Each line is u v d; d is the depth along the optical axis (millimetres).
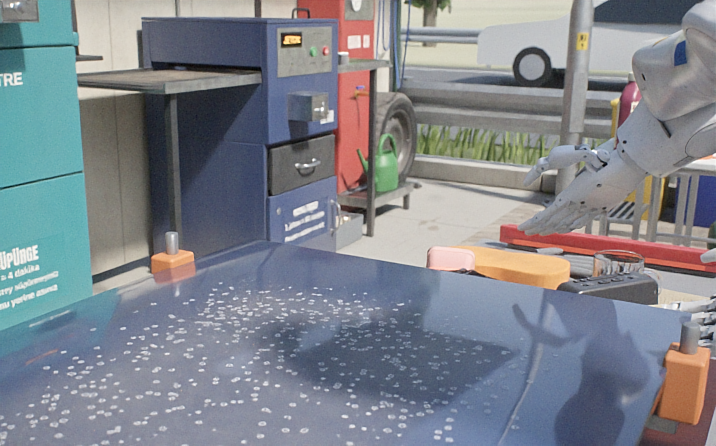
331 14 4175
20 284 2385
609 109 4866
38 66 2334
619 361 677
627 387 628
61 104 2426
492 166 5295
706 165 2258
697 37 594
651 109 897
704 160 2297
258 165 3131
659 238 3899
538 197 5024
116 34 3196
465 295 831
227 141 3176
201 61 3148
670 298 1411
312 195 3419
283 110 3139
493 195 5062
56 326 726
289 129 3195
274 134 3109
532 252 1575
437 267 1291
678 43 749
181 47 3179
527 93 5081
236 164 3180
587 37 4442
